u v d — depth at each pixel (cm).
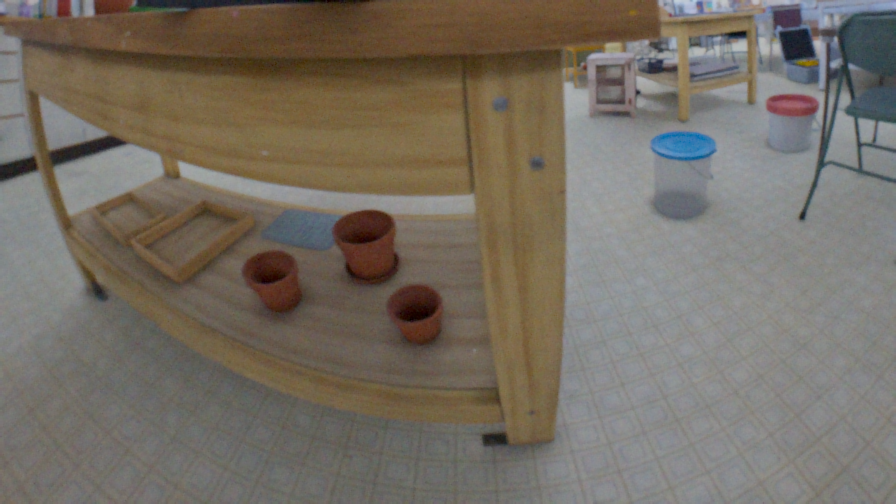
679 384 27.8
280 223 63.0
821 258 44.8
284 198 109.6
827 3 184.1
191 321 19.1
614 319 53.5
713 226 82.5
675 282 61.8
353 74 24.7
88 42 16.6
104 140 85.5
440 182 24.4
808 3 306.4
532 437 20.1
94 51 20.7
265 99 23.6
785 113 119.3
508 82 25.7
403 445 17.2
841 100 153.1
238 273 38.8
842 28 67.9
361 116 24.4
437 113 25.0
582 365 40.3
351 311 38.8
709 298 51.3
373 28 20.3
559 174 25.3
